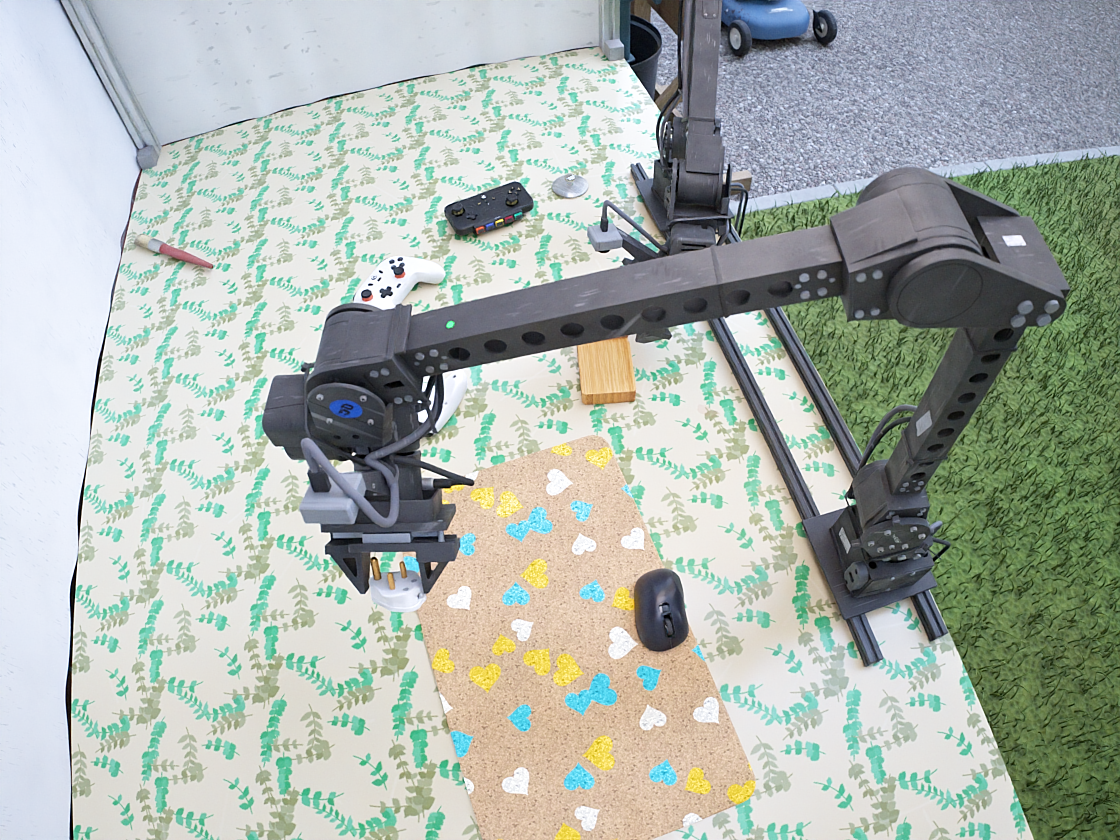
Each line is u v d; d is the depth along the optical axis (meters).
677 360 1.046
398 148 1.372
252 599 0.877
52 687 0.785
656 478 0.943
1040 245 0.398
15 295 0.886
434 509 0.569
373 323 0.477
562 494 0.933
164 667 0.829
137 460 1.002
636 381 1.030
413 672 0.819
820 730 0.755
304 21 1.337
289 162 1.376
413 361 0.481
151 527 0.939
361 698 0.804
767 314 1.078
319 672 0.823
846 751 0.739
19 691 0.715
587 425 0.993
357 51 1.426
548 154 1.330
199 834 0.716
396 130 1.408
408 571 0.610
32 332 0.921
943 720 0.745
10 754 0.656
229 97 1.428
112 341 1.139
